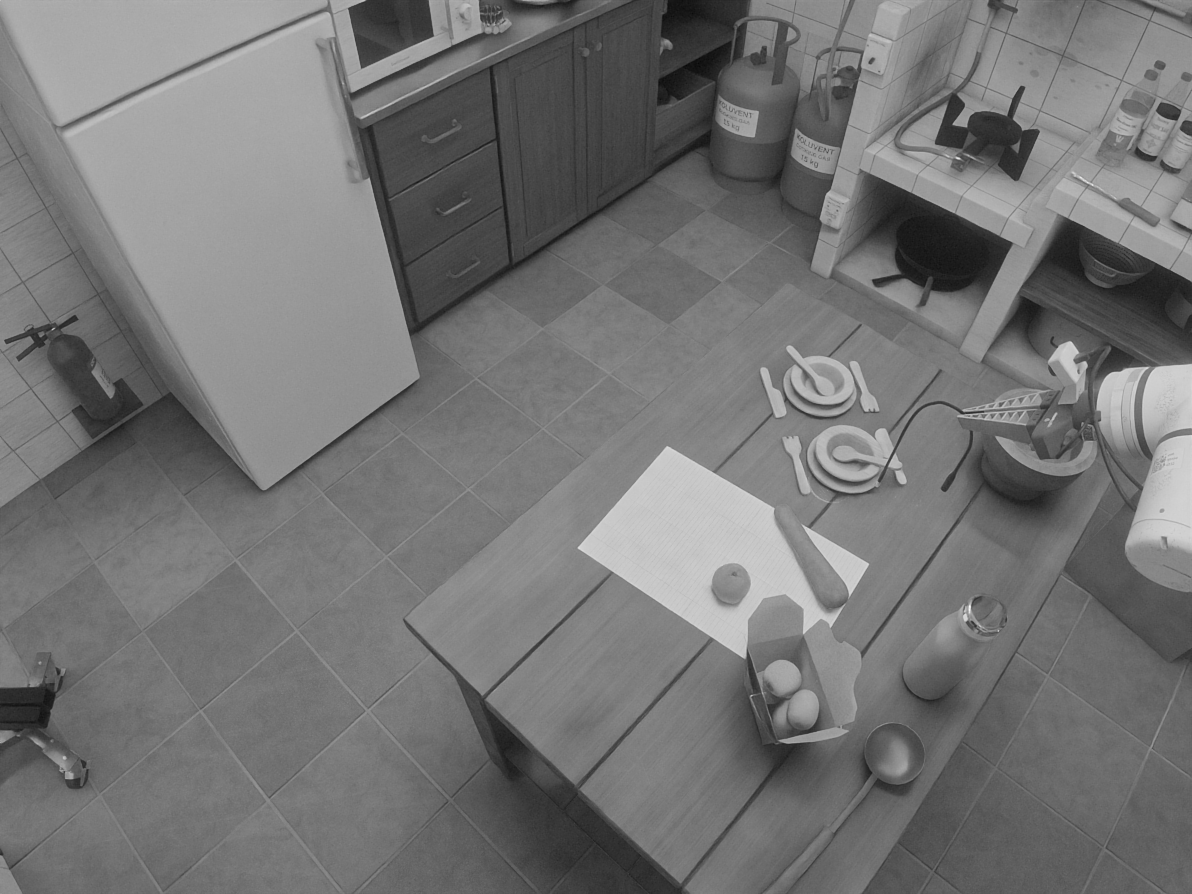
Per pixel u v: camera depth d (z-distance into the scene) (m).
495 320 2.667
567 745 1.029
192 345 1.737
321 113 1.654
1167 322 2.185
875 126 2.306
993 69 2.449
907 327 2.637
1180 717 1.795
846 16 2.430
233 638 1.965
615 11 2.370
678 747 1.026
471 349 2.583
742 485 1.282
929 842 1.650
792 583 1.171
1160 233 1.868
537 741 1.032
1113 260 2.312
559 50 2.300
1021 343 2.521
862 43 2.724
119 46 1.258
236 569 2.089
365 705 1.861
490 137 2.290
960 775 1.738
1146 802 1.675
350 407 2.274
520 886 1.615
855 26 2.701
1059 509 1.245
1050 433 0.816
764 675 1.003
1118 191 1.978
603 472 1.300
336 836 1.675
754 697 0.968
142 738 1.801
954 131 2.310
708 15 3.070
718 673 1.088
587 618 1.141
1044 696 1.846
